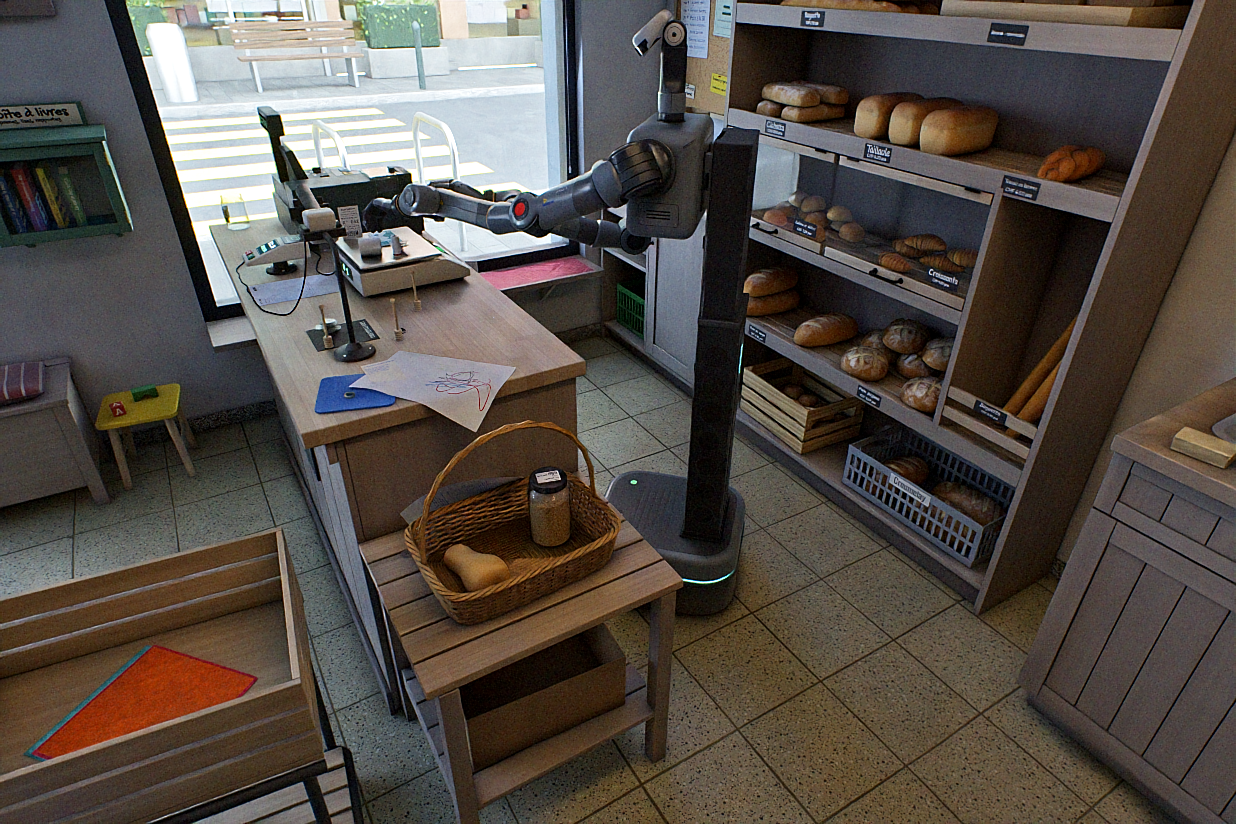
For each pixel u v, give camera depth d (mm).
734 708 2020
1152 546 1579
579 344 3956
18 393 2471
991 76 2194
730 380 1947
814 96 2493
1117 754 1779
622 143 3614
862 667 2145
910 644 2220
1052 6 1730
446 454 1701
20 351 2721
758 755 1901
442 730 1424
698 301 3161
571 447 1892
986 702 2049
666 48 1660
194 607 1438
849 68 2614
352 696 2040
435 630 1463
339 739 1928
